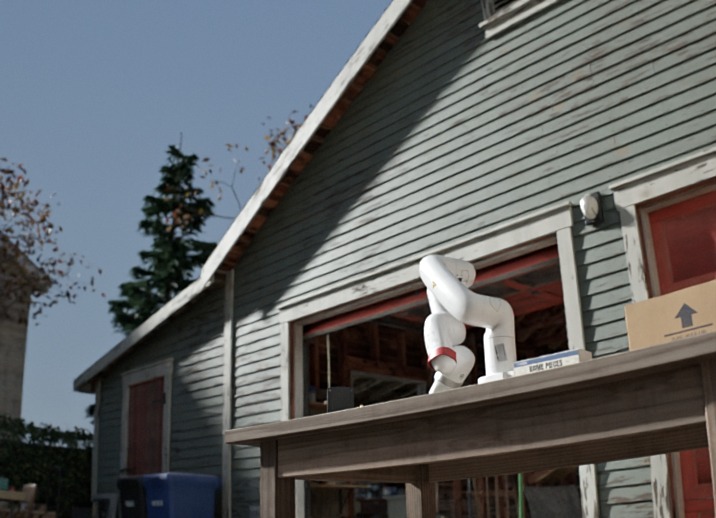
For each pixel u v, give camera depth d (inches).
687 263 152.87
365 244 222.73
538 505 349.30
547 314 371.55
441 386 81.27
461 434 61.84
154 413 295.04
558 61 183.07
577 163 173.72
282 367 238.32
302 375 238.44
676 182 151.99
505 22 197.77
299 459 76.20
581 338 162.26
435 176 207.41
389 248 214.78
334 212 236.57
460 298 75.36
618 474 149.45
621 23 171.04
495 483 335.25
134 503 247.71
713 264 148.28
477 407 61.24
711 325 50.80
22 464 313.50
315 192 245.82
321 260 236.42
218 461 255.76
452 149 204.41
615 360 50.40
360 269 222.10
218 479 245.59
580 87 176.71
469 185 197.55
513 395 56.27
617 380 52.39
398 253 211.90
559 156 178.03
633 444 74.13
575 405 54.52
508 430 58.48
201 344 279.08
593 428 52.97
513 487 344.35
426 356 328.39
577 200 171.49
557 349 409.14
